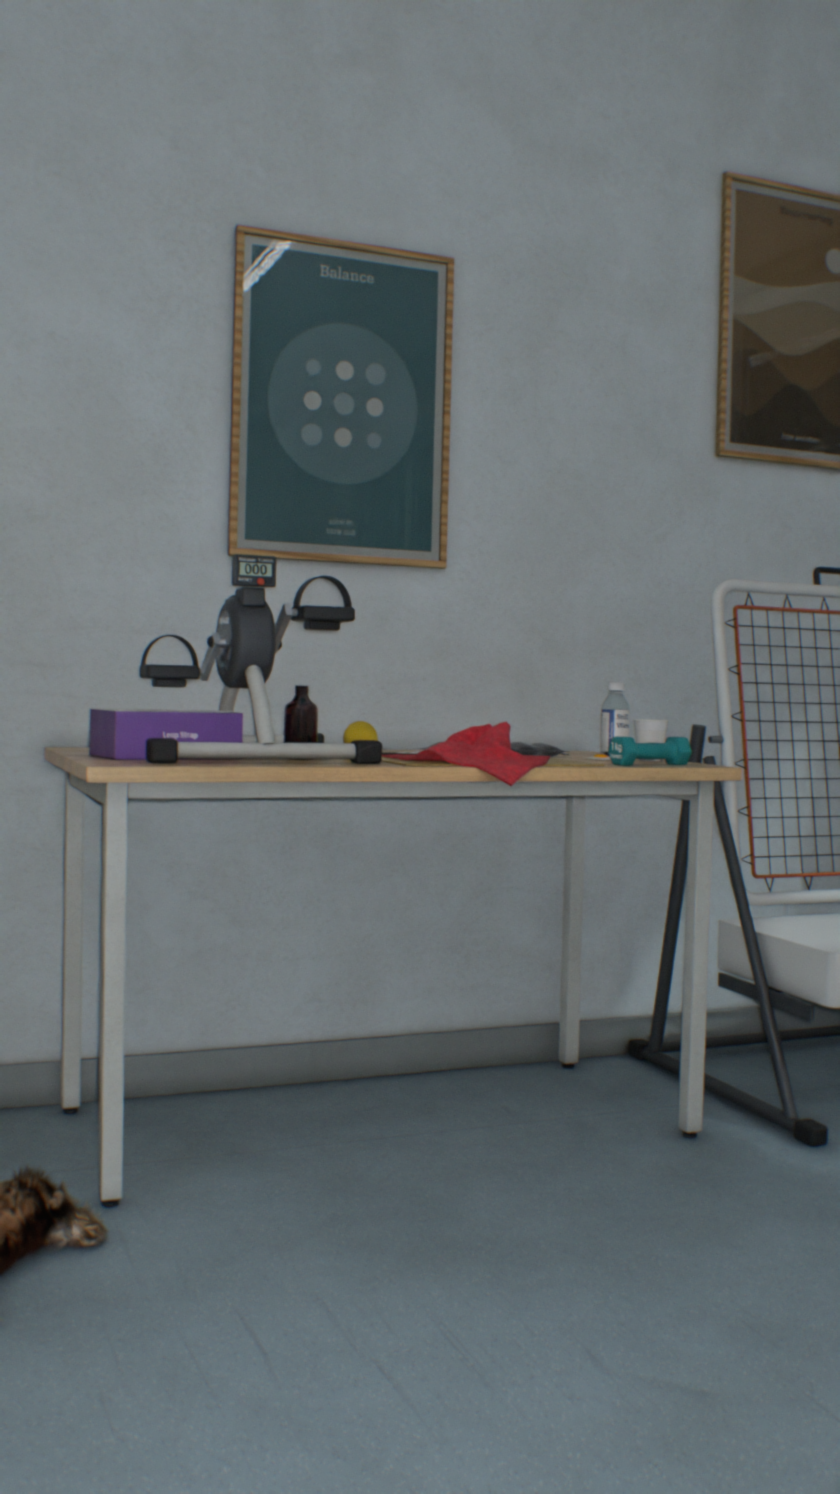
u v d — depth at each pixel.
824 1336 1.816
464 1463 1.496
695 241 3.242
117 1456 1.489
